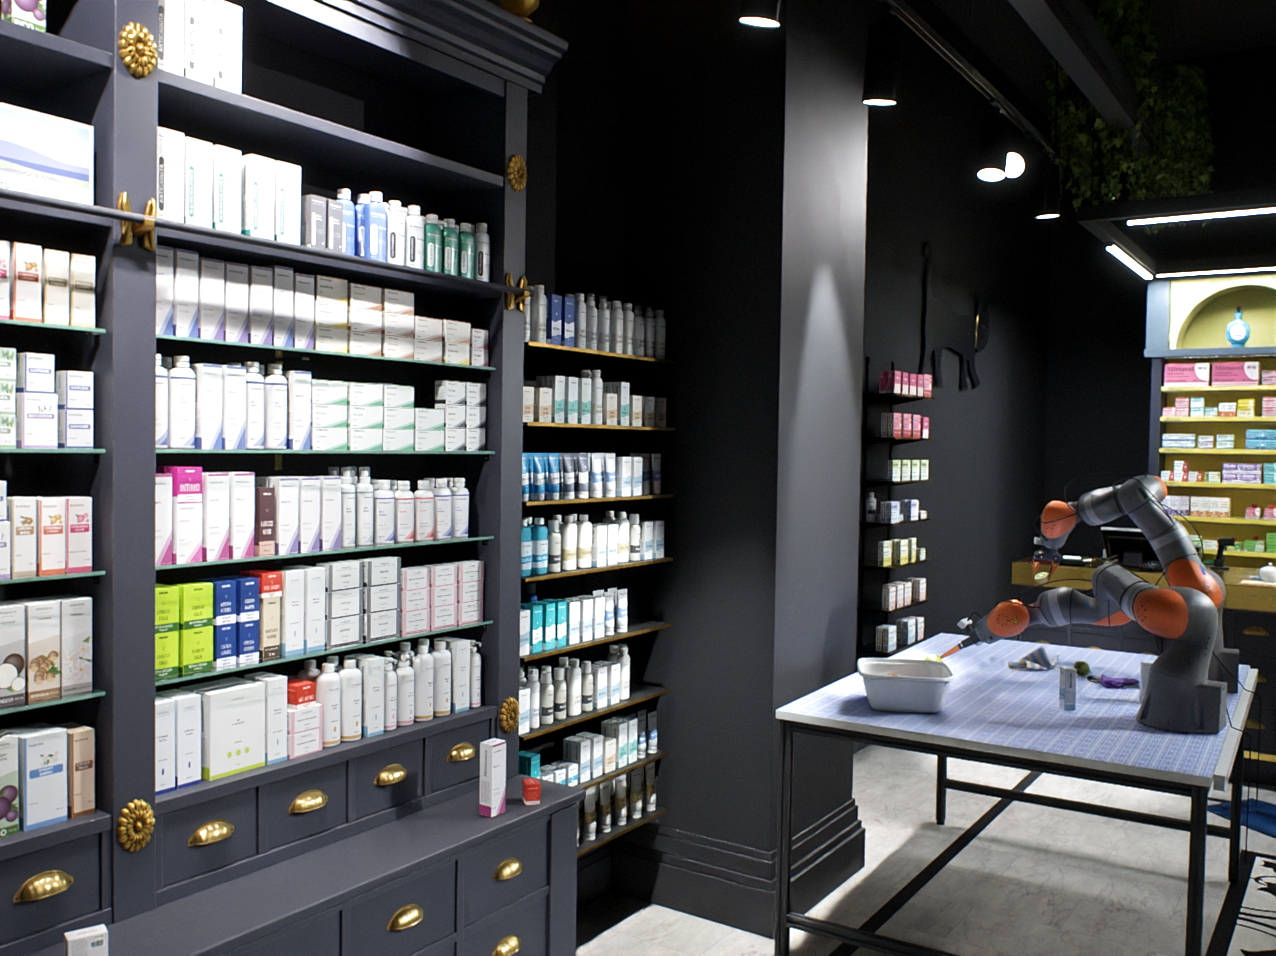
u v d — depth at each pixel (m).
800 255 4.050
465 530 3.164
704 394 4.119
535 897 3.047
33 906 2.121
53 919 2.155
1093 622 3.955
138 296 2.250
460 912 2.794
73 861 2.186
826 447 4.293
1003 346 8.687
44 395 2.149
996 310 8.500
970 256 7.927
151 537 2.292
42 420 2.147
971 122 7.857
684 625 4.186
